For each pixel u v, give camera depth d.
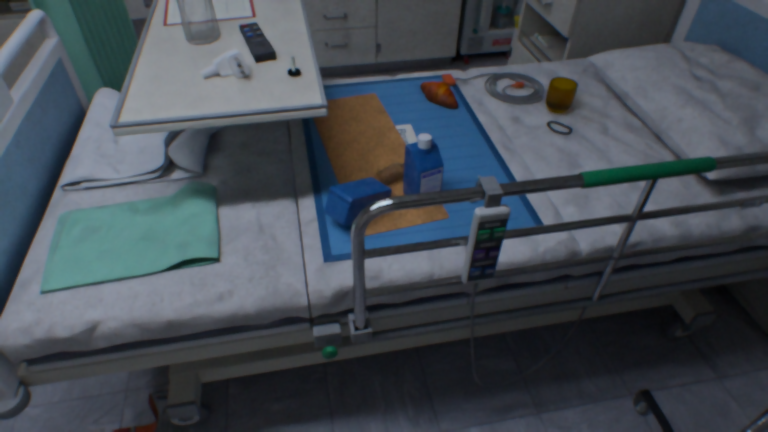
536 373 1.581
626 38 1.917
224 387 1.539
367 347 1.426
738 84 1.291
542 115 1.464
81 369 1.042
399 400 1.512
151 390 1.530
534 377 1.571
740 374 1.583
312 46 1.148
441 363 1.604
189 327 0.998
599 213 1.156
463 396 1.523
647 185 0.922
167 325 0.981
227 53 1.029
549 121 1.427
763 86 1.283
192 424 1.430
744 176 1.181
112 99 1.424
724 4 1.576
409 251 0.910
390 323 1.145
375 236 1.093
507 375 1.575
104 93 1.425
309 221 1.134
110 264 1.022
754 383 1.561
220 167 1.274
